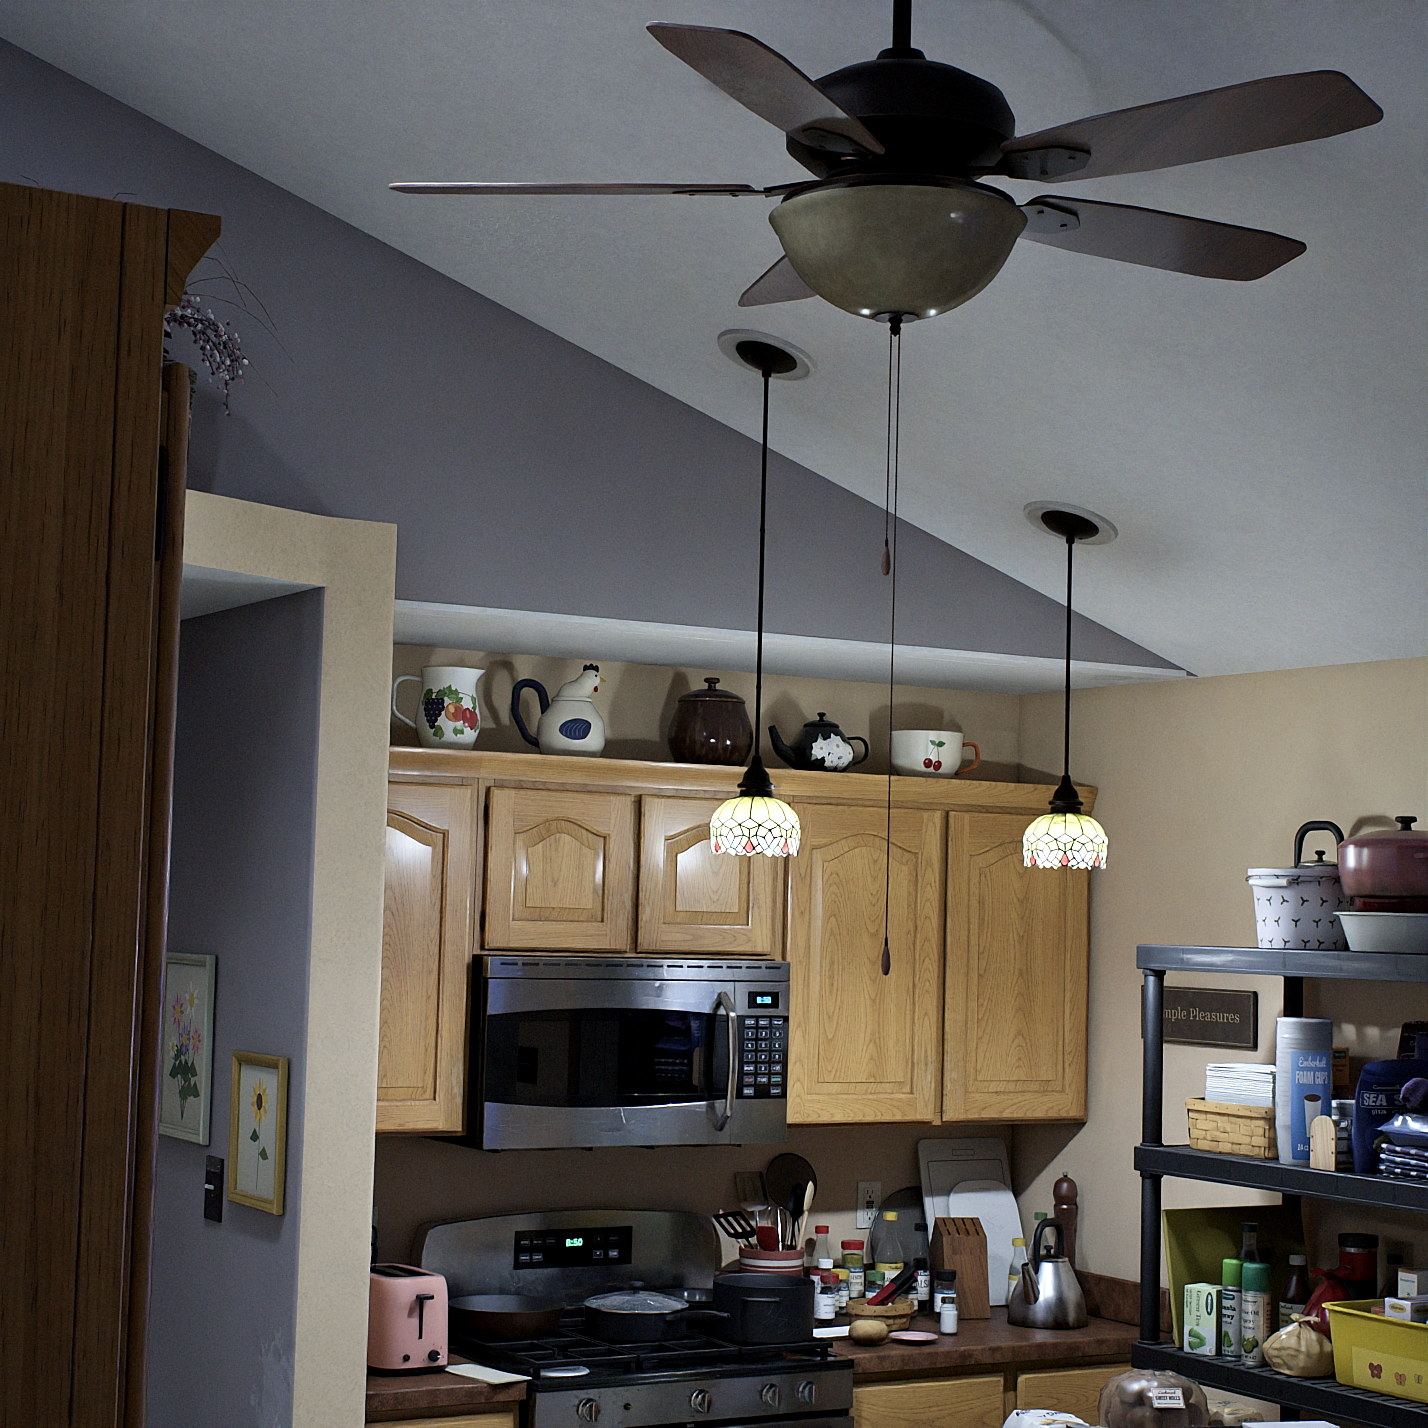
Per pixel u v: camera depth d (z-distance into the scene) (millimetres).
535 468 5375
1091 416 4959
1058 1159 6590
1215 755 6182
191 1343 5254
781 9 3879
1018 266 4448
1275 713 6017
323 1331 4836
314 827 4883
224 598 5153
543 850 5756
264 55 4582
